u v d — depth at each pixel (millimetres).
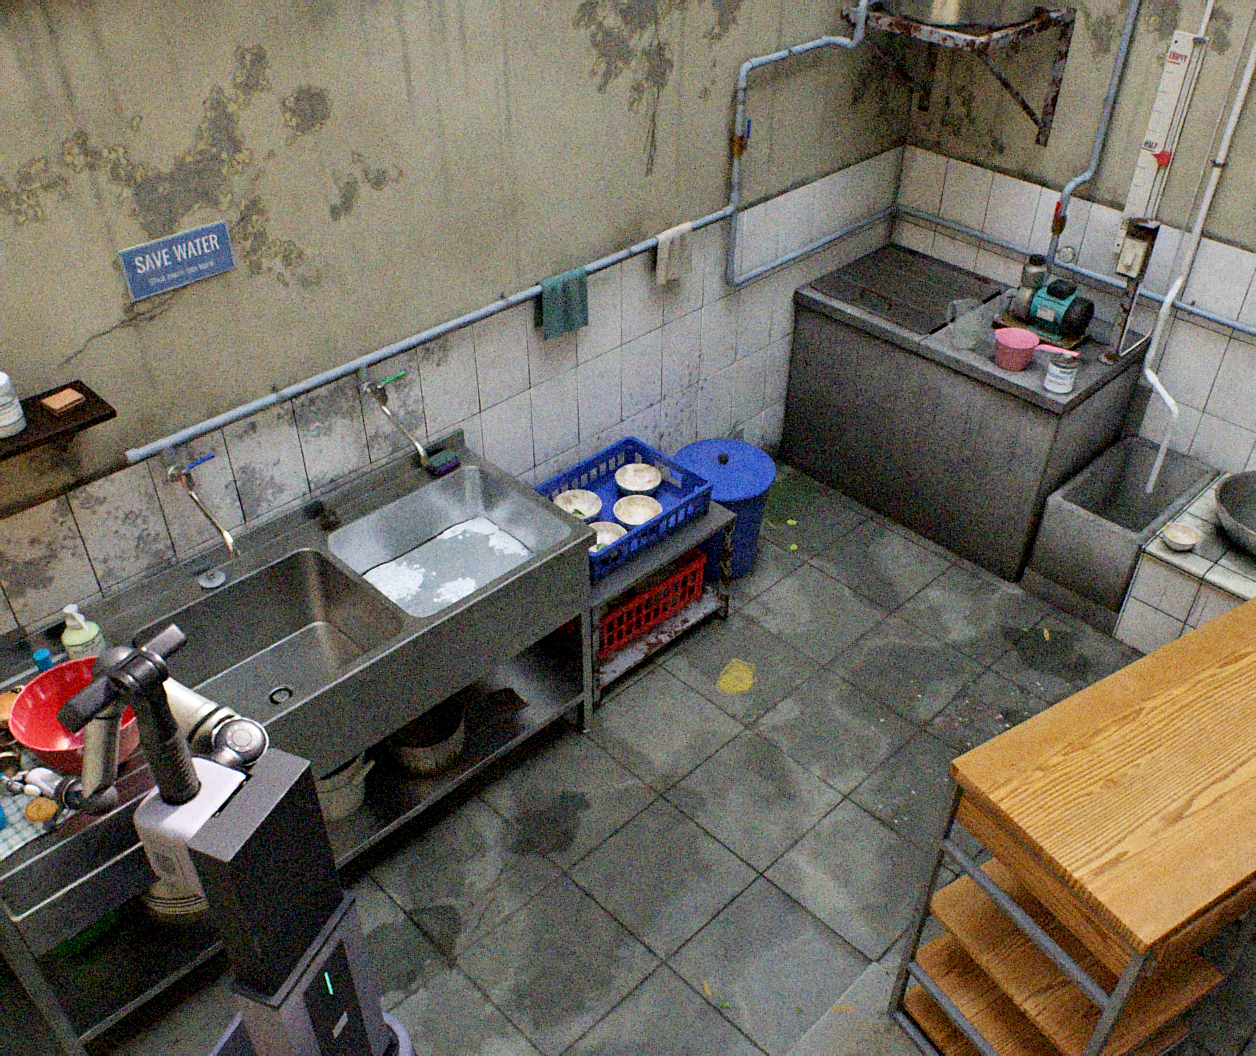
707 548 4234
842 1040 2957
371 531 3316
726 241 4046
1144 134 3905
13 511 2638
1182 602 3876
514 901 3263
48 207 2393
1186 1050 2950
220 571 3082
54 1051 2909
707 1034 2966
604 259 3598
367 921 3208
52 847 2391
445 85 2941
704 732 3765
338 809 3189
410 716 3034
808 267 4483
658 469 4381
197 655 3063
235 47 2518
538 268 3462
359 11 2685
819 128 4132
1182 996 2545
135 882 2604
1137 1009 2520
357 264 2998
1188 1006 2546
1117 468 4399
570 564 3233
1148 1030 2483
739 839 3438
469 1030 2966
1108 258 4186
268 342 2914
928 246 4704
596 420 3984
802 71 3921
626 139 3479
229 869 1895
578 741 3728
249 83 2576
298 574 3192
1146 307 4167
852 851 3411
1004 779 2356
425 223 3092
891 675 3978
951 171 4481
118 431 2733
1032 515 4161
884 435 4486
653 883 3316
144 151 2481
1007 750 2416
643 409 4145
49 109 2310
